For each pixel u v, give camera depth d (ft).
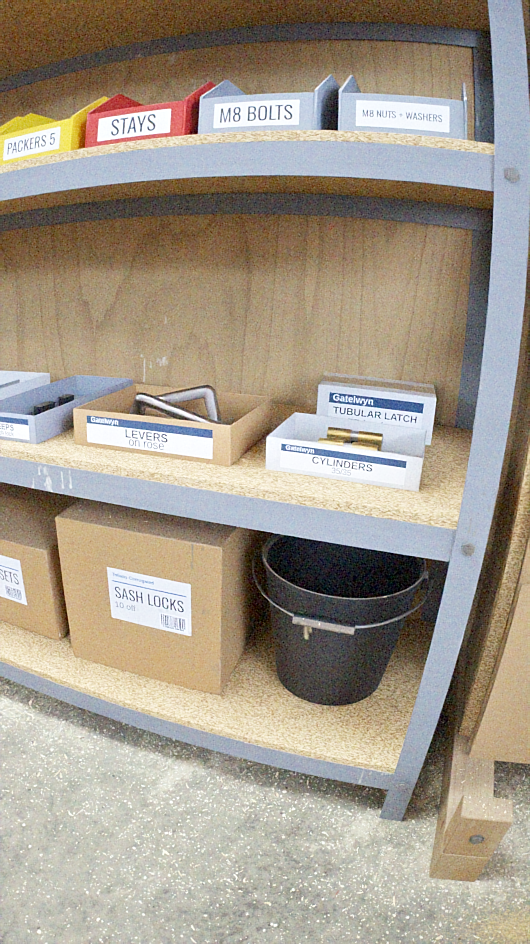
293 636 2.603
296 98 1.608
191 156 1.708
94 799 2.488
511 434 2.929
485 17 1.965
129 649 2.836
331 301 2.999
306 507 2.022
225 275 3.125
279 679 2.903
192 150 1.699
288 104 1.623
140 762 2.768
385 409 2.657
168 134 1.783
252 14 2.325
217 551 2.478
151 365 3.457
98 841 2.242
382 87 2.470
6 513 3.286
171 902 1.962
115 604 2.749
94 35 2.512
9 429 2.458
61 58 2.827
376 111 1.552
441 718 3.138
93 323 3.481
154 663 2.821
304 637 2.557
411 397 2.605
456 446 2.665
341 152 1.568
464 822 1.894
